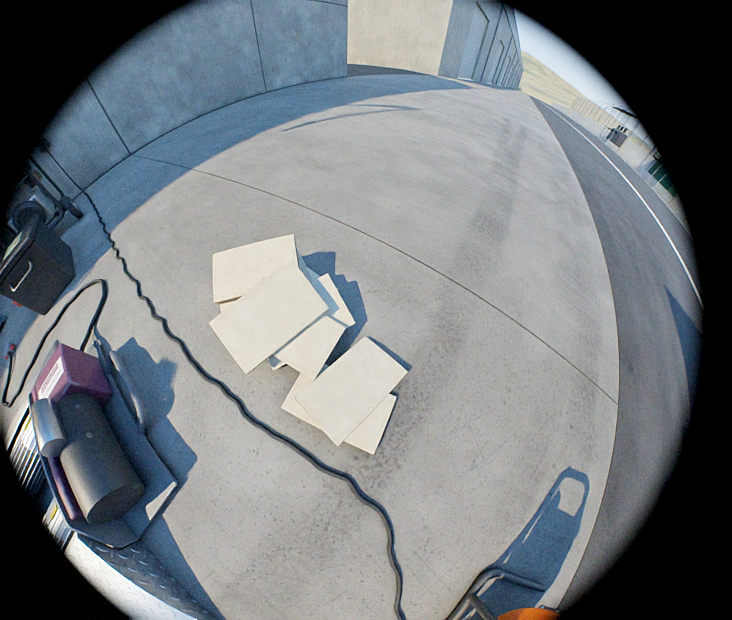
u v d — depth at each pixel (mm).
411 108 1266
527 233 590
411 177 693
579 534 220
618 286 519
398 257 512
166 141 1124
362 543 265
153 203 674
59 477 160
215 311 445
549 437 324
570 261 549
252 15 914
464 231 567
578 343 415
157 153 1004
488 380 383
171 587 183
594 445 302
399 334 425
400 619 190
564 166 1074
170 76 924
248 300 327
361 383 348
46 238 409
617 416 323
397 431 347
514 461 312
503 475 303
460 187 684
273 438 334
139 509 243
